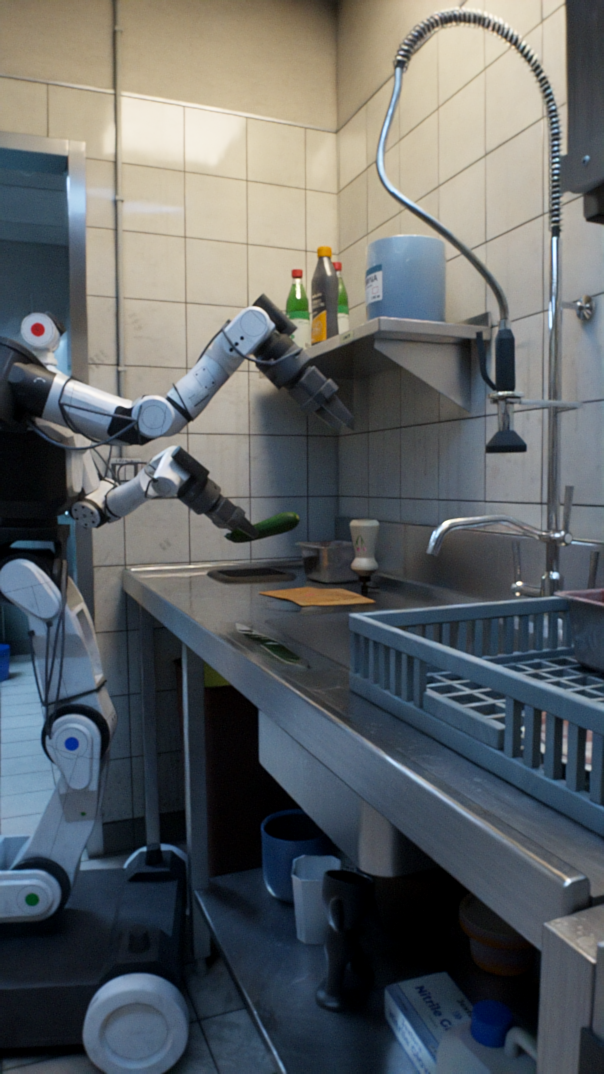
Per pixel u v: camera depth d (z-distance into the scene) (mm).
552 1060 440
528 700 627
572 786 580
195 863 1670
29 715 3648
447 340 1685
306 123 2368
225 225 2287
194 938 1681
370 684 903
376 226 2176
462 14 1245
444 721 753
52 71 2069
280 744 1323
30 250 4804
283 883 1584
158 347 2235
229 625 1398
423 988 1237
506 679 654
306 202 2384
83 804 1543
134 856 1902
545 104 1350
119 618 2244
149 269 2209
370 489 2273
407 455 2059
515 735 651
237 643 1178
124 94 2143
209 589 1868
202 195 2254
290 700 917
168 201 2216
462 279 1783
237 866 1998
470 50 1708
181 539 2301
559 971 434
